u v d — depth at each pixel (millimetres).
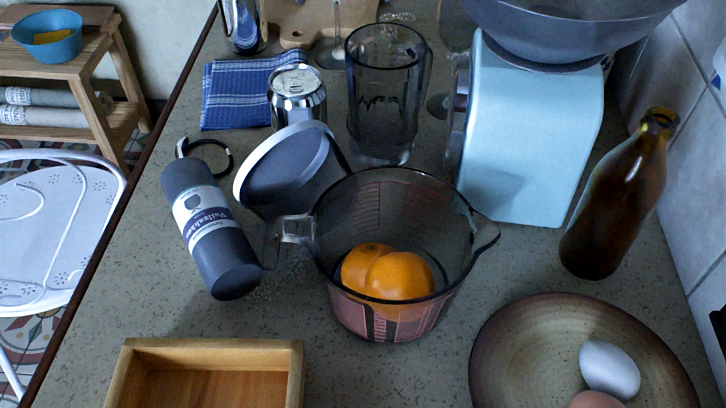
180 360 478
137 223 616
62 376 500
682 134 577
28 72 1550
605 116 738
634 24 412
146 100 2033
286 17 864
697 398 470
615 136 712
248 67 795
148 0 1730
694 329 532
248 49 811
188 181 581
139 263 581
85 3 1757
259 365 486
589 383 471
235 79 778
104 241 600
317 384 496
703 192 532
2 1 1778
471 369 487
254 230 609
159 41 1841
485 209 597
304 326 533
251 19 779
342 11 876
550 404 478
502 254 590
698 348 519
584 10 538
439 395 489
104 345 520
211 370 492
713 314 303
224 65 799
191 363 483
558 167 545
